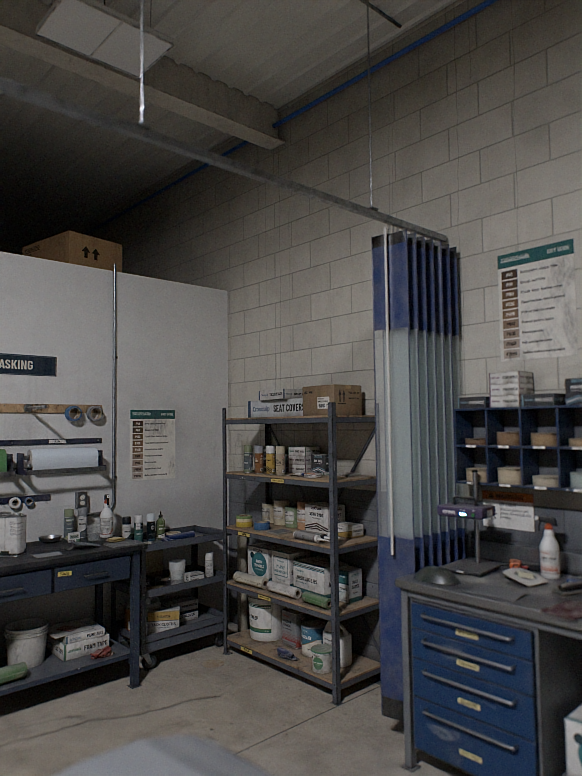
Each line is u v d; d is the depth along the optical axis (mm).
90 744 3188
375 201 4090
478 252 3503
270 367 4851
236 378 5181
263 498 4866
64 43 3374
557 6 3205
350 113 4287
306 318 4558
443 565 3246
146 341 4757
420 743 2870
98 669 4171
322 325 4429
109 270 4578
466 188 3575
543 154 3235
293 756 3045
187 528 4869
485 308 3458
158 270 6218
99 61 3534
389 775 2871
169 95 4096
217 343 5216
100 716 3493
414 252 3273
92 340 4458
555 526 3126
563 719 2599
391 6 3720
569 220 3121
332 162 4404
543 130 3239
